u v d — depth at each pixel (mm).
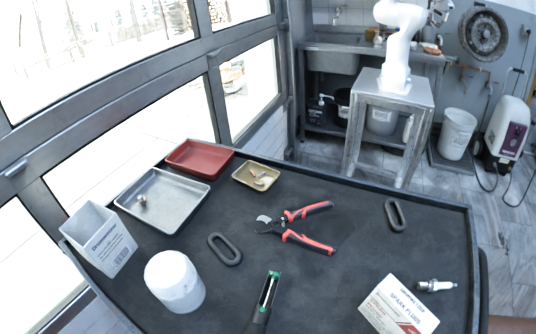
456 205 327
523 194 822
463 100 1346
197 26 802
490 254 695
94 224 441
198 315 311
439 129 1593
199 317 308
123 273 392
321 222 422
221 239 428
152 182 612
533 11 583
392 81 866
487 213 903
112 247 383
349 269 325
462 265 239
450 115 1417
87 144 559
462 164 1283
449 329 169
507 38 746
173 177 594
